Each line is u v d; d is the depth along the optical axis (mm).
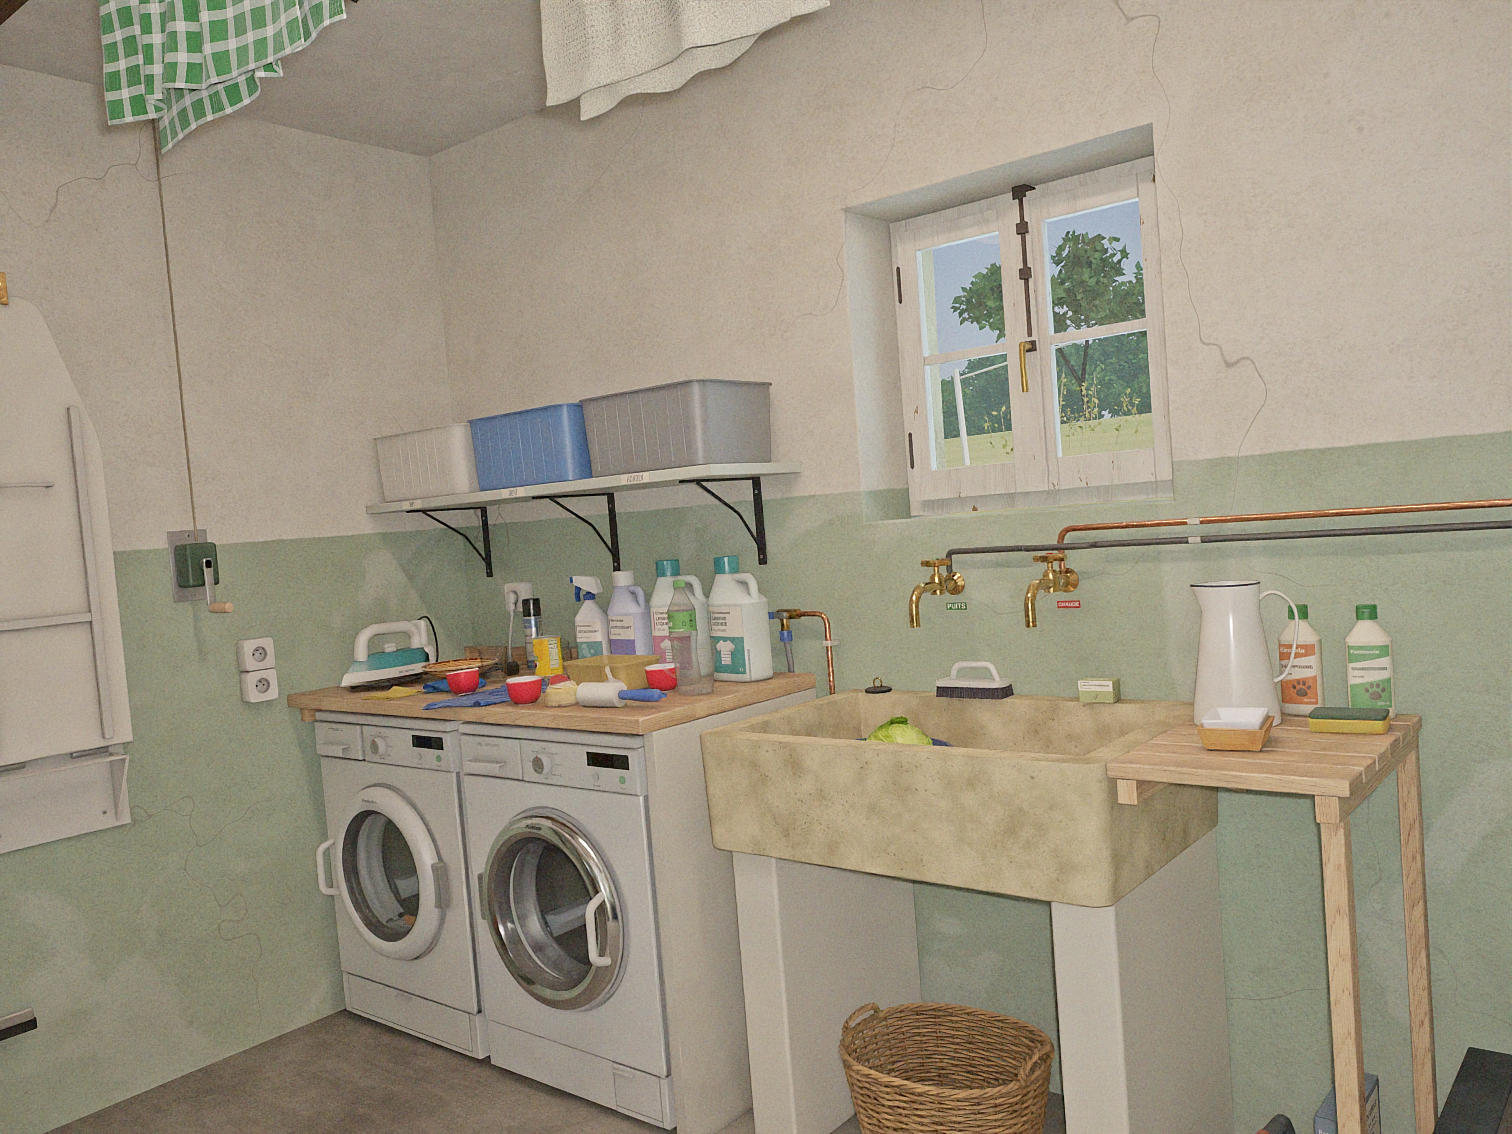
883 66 2563
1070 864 1842
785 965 2322
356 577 3364
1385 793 2058
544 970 2654
